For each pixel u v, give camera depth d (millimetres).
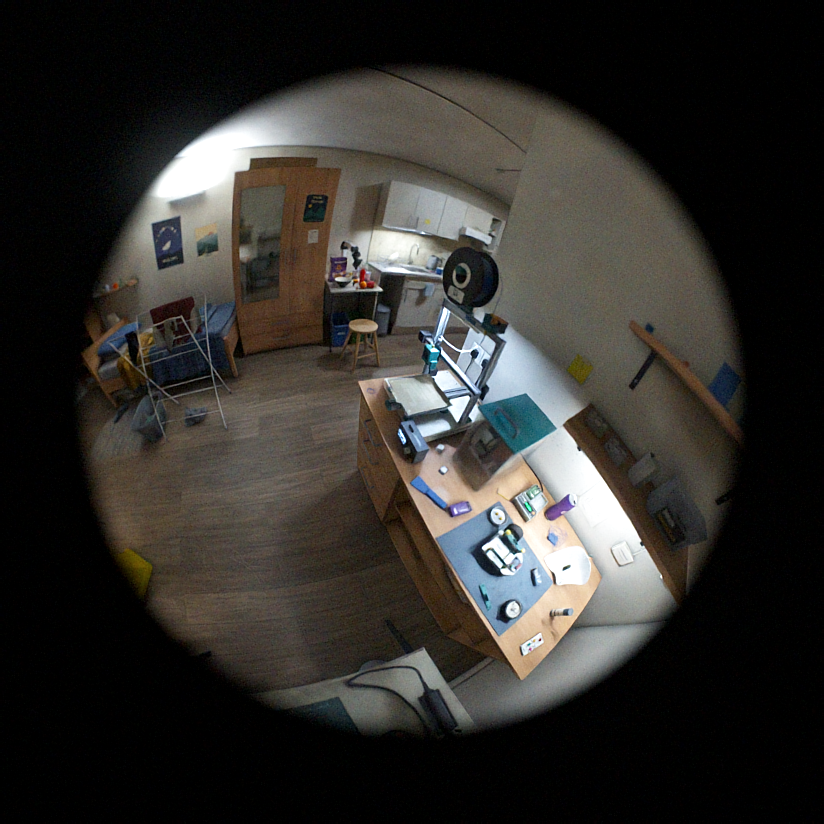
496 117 473
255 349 2070
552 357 690
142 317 1181
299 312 2072
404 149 1242
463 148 1012
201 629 351
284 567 868
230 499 1033
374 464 939
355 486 1399
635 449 419
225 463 1195
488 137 726
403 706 170
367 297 2679
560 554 512
